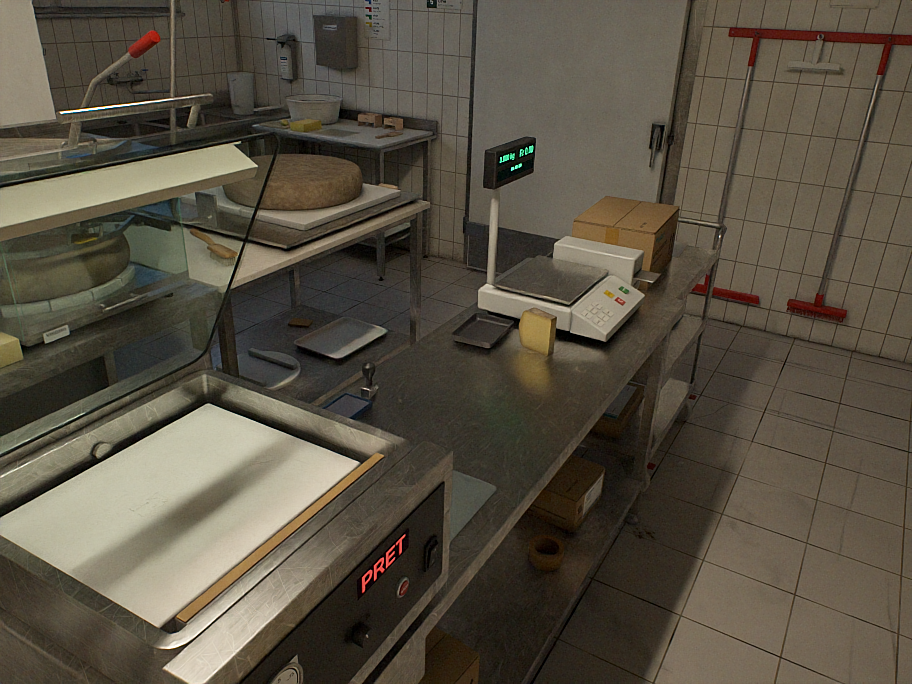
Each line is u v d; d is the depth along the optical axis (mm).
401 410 1770
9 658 976
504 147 2140
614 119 4355
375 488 1042
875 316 4123
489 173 2119
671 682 2180
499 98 4673
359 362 3492
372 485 1049
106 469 1143
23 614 940
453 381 1908
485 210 5011
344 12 5129
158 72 5171
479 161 4902
